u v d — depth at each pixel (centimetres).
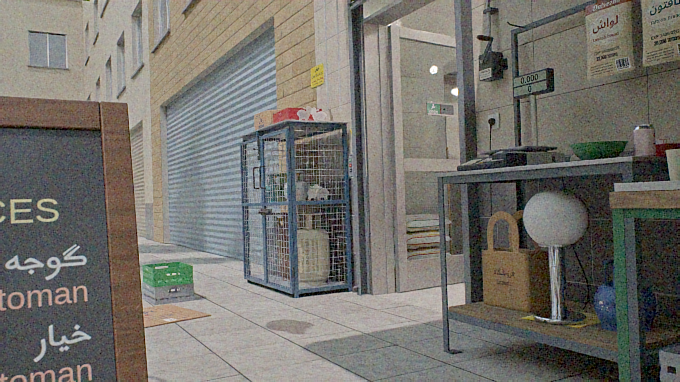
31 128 79.5
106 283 79.1
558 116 279.1
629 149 246.8
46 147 79.8
